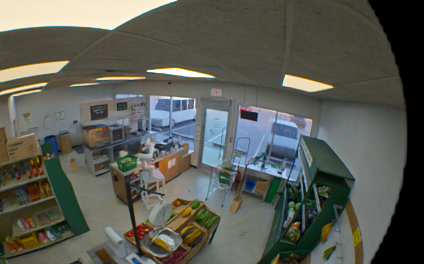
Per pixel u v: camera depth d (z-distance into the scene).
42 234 1.646
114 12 0.331
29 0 0.122
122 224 2.752
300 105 2.638
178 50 0.909
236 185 3.871
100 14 0.326
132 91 6.569
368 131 0.409
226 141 4.368
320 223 0.864
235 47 0.671
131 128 5.824
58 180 1.889
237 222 2.717
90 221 2.667
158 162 3.884
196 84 4.555
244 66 1.169
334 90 0.781
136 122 5.992
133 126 5.920
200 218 1.957
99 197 3.522
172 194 3.868
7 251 0.884
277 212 2.346
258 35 0.428
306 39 0.280
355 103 0.689
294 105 2.760
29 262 1.072
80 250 1.864
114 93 7.548
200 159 5.098
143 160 2.891
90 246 2.026
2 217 1.174
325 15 0.107
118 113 5.288
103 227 2.580
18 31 0.221
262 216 2.718
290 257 1.007
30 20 0.203
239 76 2.031
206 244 2.266
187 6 0.322
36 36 0.329
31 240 1.472
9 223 1.279
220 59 1.057
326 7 0.080
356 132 0.676
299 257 0.913
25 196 1.410
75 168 4.591
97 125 4.486
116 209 3.185
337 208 0.703
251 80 2.325
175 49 0.885
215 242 2.285
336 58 0.255
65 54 0.709
